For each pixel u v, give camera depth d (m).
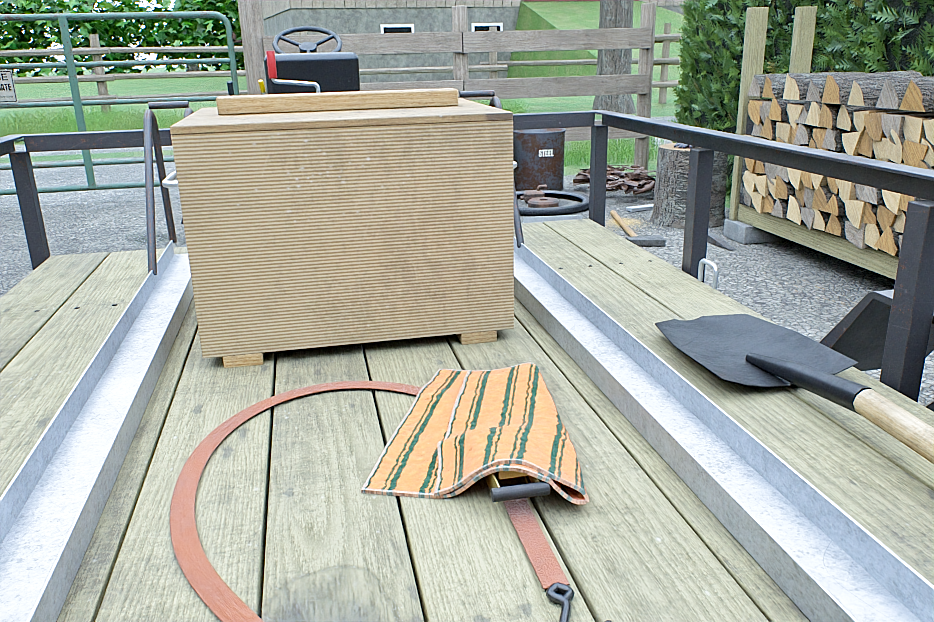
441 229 1.212
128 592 0.708
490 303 1.268
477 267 1.244
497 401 1.036
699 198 1.616
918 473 0.869
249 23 5.047
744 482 0.852
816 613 0.642
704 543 0.767
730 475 0.867
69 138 1.862
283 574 0.729
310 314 1.211
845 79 3.110
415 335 1.258
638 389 1.089
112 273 1.763
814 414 1.013
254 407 1.062
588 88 5.633
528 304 1.434
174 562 0.748
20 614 0.677
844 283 3.238
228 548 0.767
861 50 3.674
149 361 1.137
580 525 0.790
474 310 1.266
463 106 1.320
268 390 1.126
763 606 0.673
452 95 1.324
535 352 1.241
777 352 1.179
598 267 1.711
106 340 1.227
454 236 1.220
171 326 1.317
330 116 1.183
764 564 0.714
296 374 1.183
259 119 1.161
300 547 0.768
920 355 1.079
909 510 0.802
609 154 6.673
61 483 0.885
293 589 0.708
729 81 4.984
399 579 0.718
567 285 1.471
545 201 4.800
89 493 0.796
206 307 1.174
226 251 1.154
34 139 1.847
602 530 0.781
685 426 0.980
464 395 1.061
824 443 0.940
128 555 0.761
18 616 0.675
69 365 1.240
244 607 0.678
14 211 5.219
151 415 1.058
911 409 1.019
